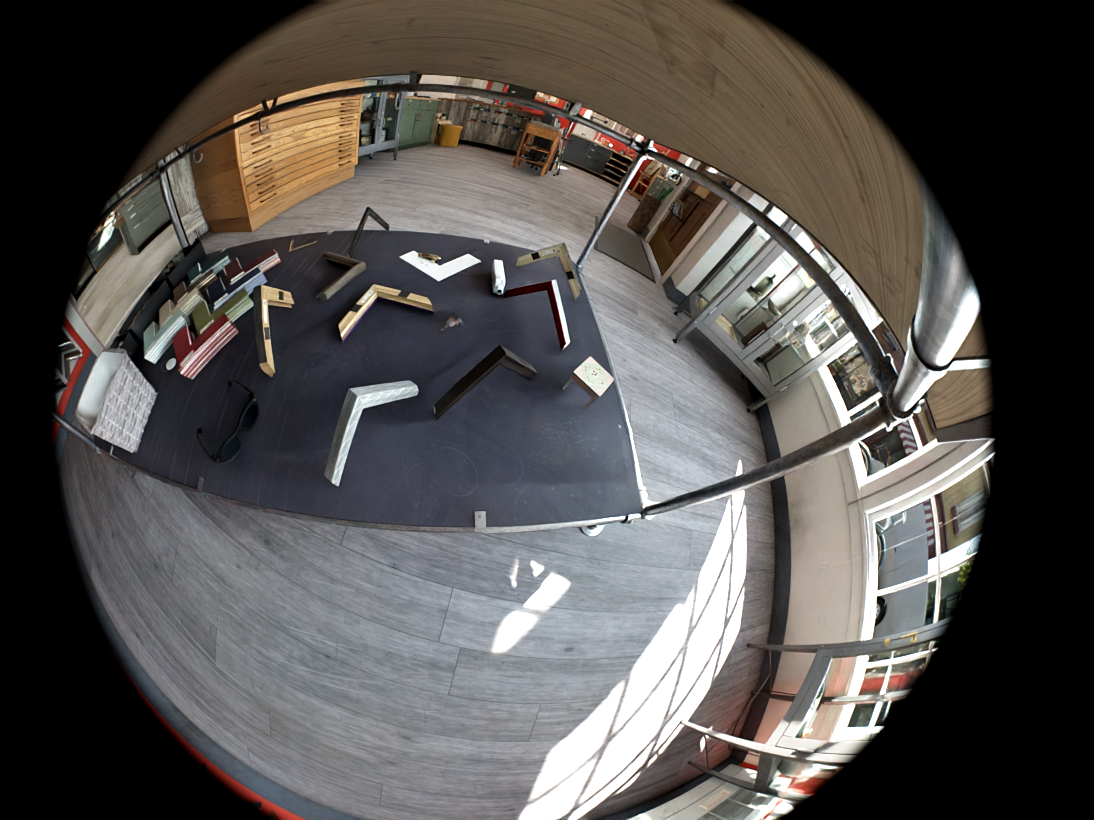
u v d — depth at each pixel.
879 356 0.101
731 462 1.091
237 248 0.466
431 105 1.745
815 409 0.950
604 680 0.519
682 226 1.601
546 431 0.524
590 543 0.712
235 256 0.451
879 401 0.107
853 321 0.131
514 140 2.806
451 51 0.107
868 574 0.326
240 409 0.331
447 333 0.557
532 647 0.534
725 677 0.566
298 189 0.965
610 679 0.523
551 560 0.660
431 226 1.194
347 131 0.911
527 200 1.794
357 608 0.456
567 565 0.665
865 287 0.107
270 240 0.526
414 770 0.234
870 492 0.471
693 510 0.881
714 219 1.138
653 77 0.081
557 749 0.368
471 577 0.583
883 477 0.409
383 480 0.391
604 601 0.642
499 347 0.395
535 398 0.551
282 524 0.469
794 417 1.105
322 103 0.540
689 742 0.384
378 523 0.361
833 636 0.336
